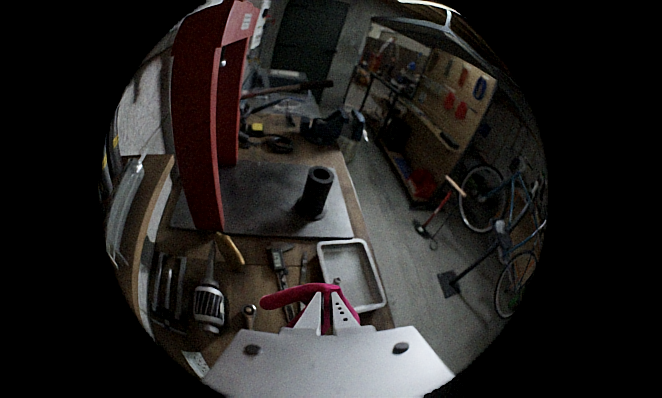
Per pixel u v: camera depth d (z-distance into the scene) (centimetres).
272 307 23.8
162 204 48.0
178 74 21.6
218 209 43.9
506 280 172.3
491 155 292.4
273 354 5.5
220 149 62.2
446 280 161.1
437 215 225.1
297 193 66.0
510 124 231.6
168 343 23.5
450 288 155.2
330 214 63.4
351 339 6.7
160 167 22.0
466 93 157.8
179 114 26.7
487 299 149.5
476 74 136.0
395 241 183.1
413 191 217.6
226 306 34.9
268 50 270.5
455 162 183.4
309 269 50.6
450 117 186.5
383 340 6.3
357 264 54.3
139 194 18.1
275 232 54.3
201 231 48.6
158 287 33.0
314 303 13.3
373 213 201.4
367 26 256.4
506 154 254.0
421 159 237.3
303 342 6.5
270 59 283.1
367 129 334.3
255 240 52.3
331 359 5.4
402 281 154.5
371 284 50.5
